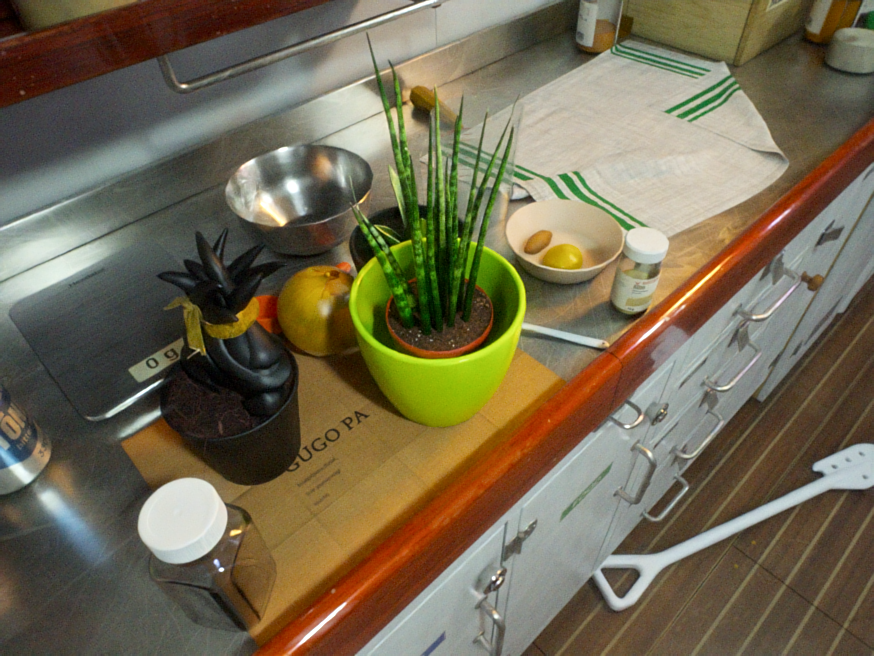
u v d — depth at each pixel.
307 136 0.884
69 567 0.460
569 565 1.014
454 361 0.429
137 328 0.612
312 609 0.396
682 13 1.056
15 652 0.419
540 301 0.648
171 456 0.522
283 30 0.787
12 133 0.638
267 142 0.843
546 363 0.588
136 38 0.451
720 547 1.406
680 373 0.825
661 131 0.888
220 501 0.357
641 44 1.110
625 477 0.944
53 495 0.503
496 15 1.035
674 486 1.518
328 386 0.571
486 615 0.778
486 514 0.491
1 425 0.463
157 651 0.418
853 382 1.728
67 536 0.478
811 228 0.933
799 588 1.336
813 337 1.744
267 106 0.828
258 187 0.737
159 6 0.450
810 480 1.518
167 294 0.646
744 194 0.773
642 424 0.823
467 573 0.615
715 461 1.564
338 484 0.499
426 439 0.527
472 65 1.041
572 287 0.662
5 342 0.628
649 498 1.263
